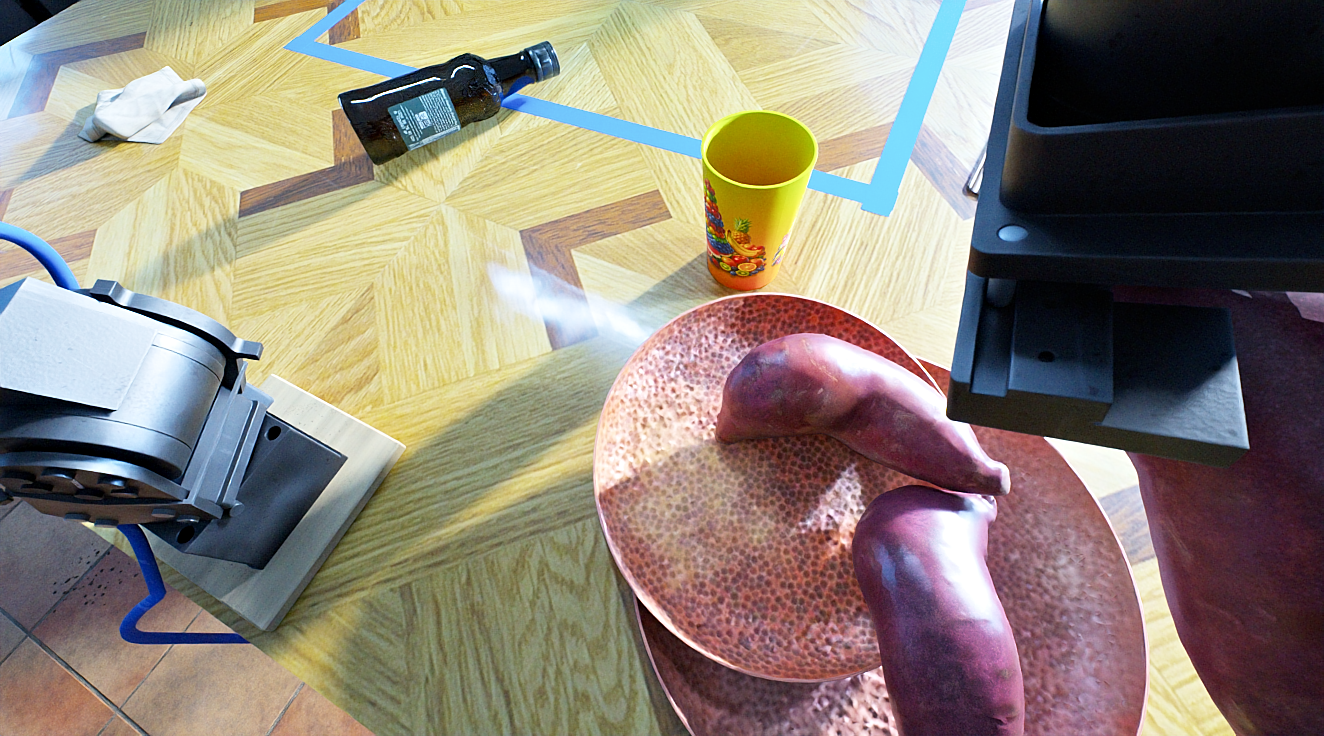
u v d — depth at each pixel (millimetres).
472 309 476
